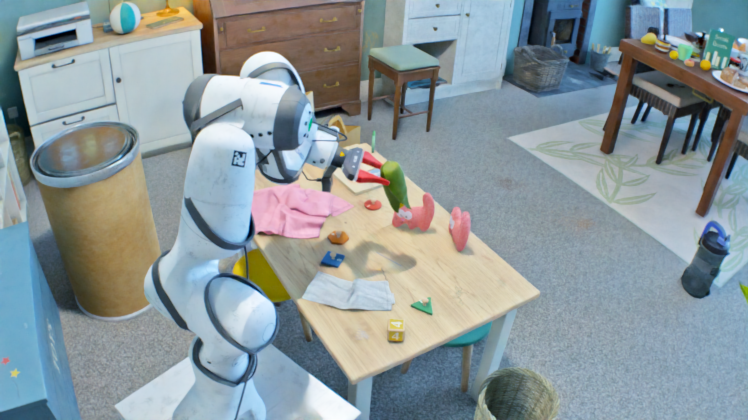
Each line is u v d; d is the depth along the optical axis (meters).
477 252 1.603
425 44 3.913
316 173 1.910
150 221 1.934
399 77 3.020
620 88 3.046
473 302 1.429
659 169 3.209
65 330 1.860
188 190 0.793
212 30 2.737
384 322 1.354
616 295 2.235
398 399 1.766
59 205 1.621
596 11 4.526
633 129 3.676
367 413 1.391
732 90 2.429
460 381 1.840
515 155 3.206
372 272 1.505
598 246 2.519
